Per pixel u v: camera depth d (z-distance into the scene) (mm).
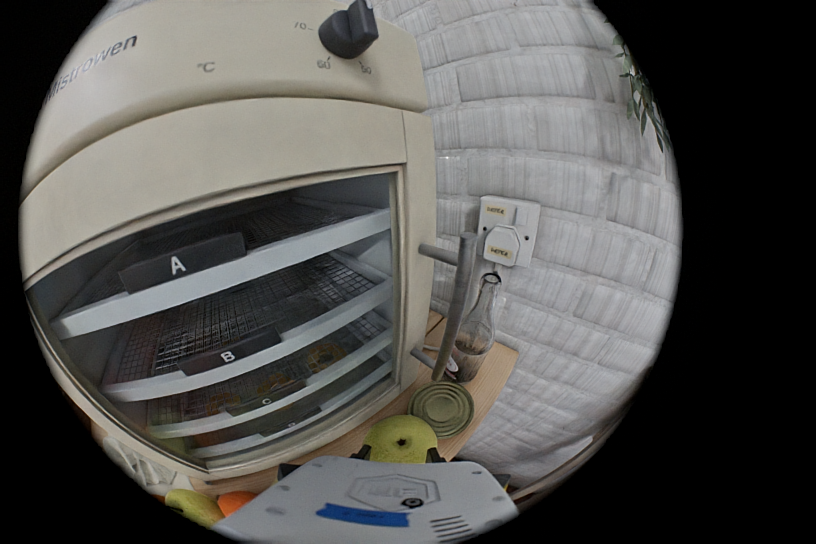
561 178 149
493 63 163
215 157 59
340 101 84
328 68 75
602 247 108
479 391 191
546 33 72
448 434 131
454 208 305
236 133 62
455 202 302
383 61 92
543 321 193
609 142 71
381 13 252
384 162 108
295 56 65
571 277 154
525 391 205
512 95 166
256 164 69
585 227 130
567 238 156
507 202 198
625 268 71
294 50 64
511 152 201
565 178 144
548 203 173
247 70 56
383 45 89
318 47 69
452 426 140
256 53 55
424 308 175
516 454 161
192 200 61
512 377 238
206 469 58
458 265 116
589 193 117
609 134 67
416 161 124
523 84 145
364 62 85
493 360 233
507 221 204
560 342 161
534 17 68
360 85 87
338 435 156
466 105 230
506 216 203
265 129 68
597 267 115
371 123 97
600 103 62
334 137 87
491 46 150
